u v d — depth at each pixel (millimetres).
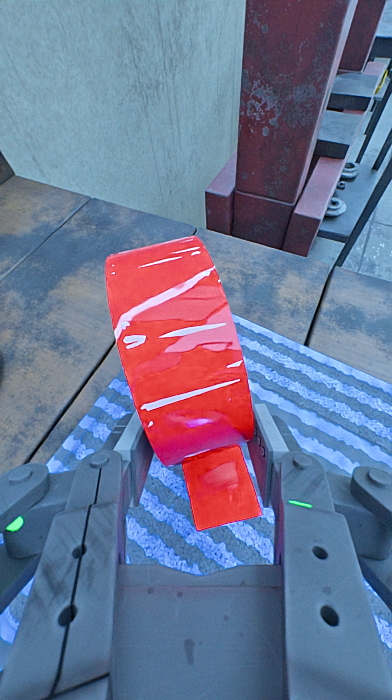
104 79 418
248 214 393
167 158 635
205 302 81
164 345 78
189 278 85
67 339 203
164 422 83
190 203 820
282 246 414
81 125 411
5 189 307
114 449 80
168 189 685
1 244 260
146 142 552
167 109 573
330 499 62
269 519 139
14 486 64
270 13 226
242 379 83
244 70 263
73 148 413
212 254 242
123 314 80
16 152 345
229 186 377
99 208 282
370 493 64
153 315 80
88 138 430
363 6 490
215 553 133
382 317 201
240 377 83
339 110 588
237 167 343
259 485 93
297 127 282
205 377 81
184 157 699
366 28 508
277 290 218
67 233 264
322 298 216
